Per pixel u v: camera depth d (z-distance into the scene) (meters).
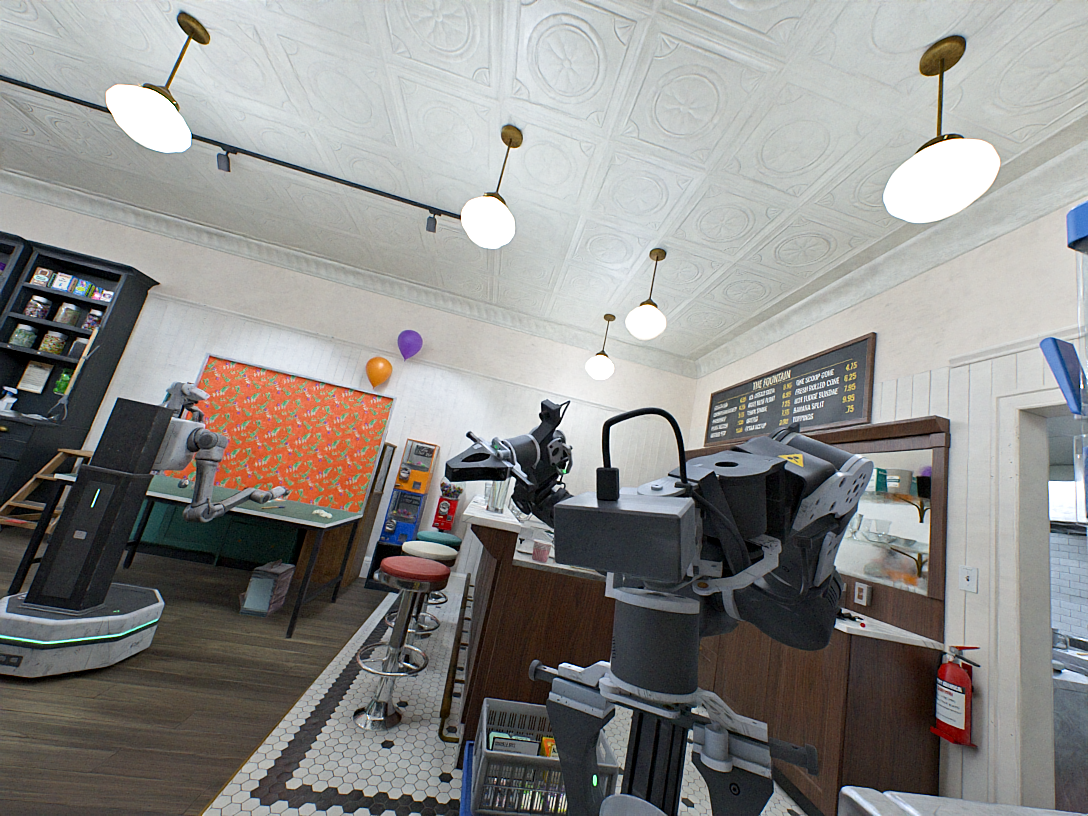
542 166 2.444
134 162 3.281
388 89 2.148
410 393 4.362
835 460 0.358
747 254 2.827
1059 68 1.489
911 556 2.054
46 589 1.759
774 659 2.181
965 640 1.816
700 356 4.707
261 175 3.099
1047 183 1.853
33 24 2.217
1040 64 1.489
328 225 3.606
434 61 1.954
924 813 0.209
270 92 2.330
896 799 0.218
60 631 1.690
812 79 1.688
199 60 2.221
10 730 1.412
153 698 1.717
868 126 1.827
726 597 0.521
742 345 4.068
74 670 1.727
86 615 1.781
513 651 1.787
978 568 1.830
